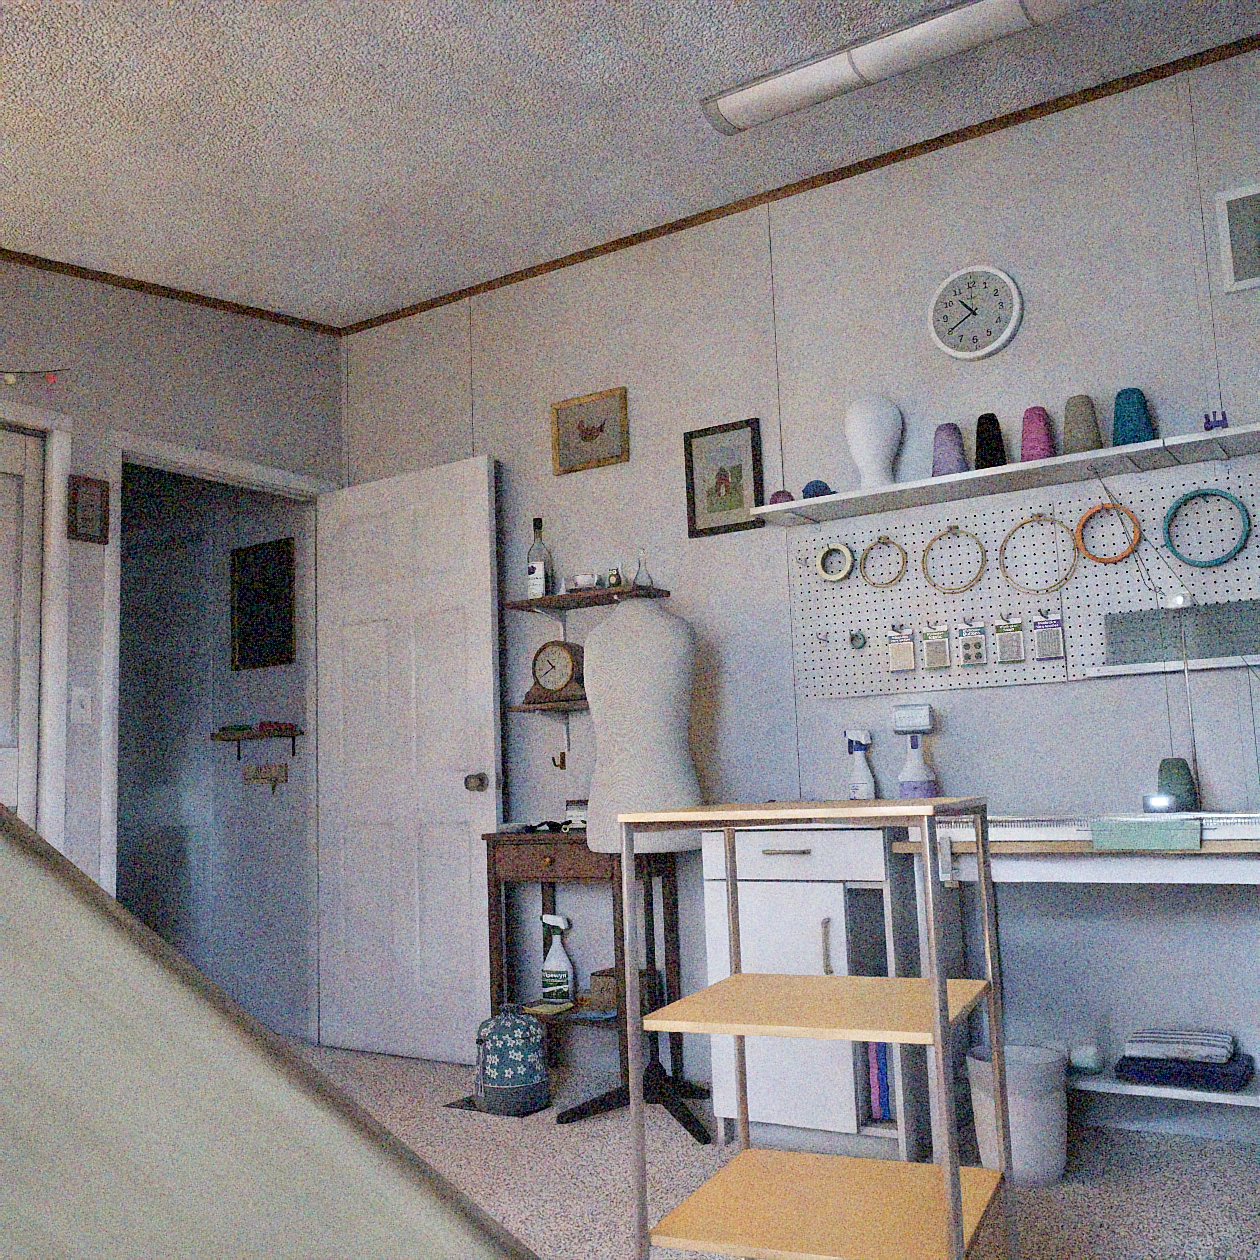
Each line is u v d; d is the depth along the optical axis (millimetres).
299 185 3494
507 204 3789
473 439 4485
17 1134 53
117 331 4055
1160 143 3263
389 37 2749
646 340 4107
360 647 4506
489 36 2788
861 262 3705
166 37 2660
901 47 2946
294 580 4920
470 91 3035
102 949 55
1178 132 3241
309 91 2964
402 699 4360
